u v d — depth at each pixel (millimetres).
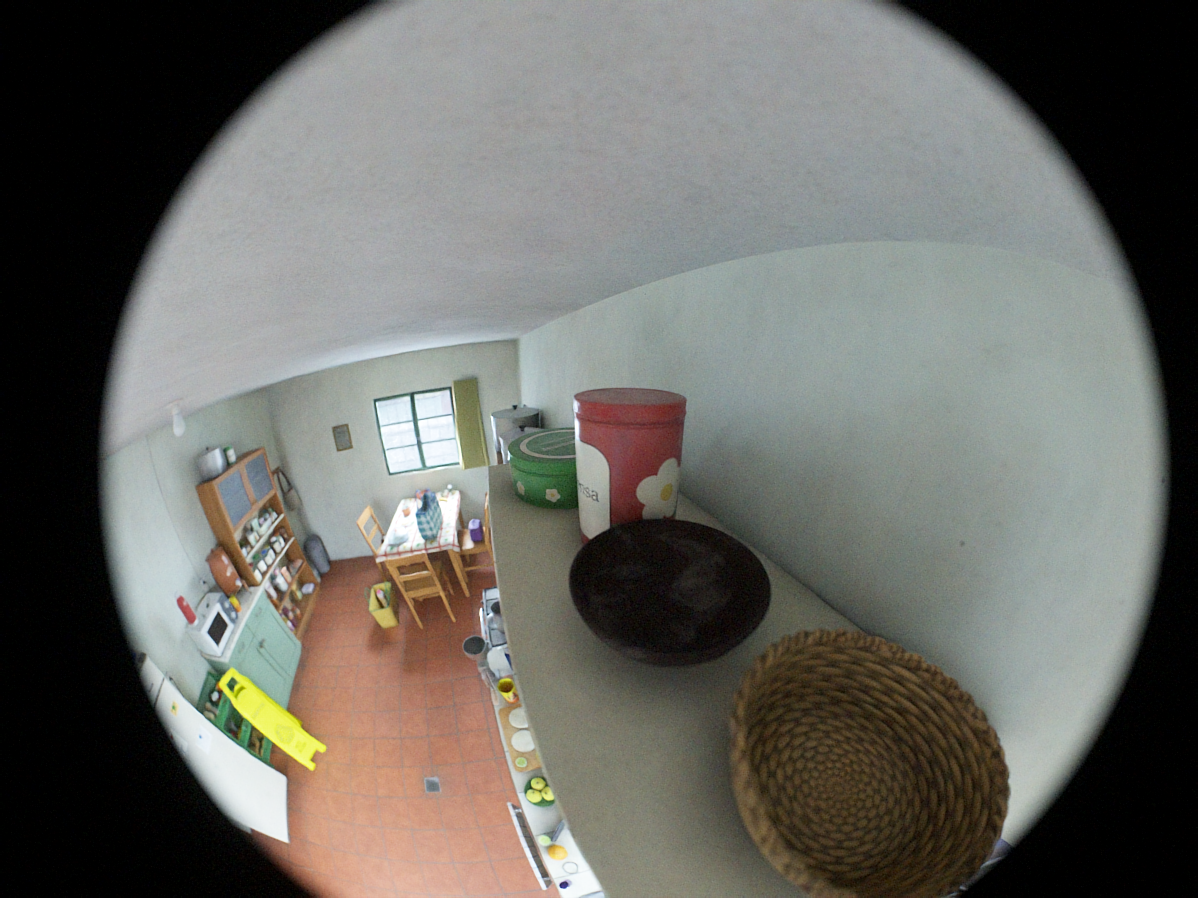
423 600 2512
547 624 241
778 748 128
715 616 238
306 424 2104
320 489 2400
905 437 182
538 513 417
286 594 1493
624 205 186
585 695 180
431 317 674
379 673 1596
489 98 51
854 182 92
